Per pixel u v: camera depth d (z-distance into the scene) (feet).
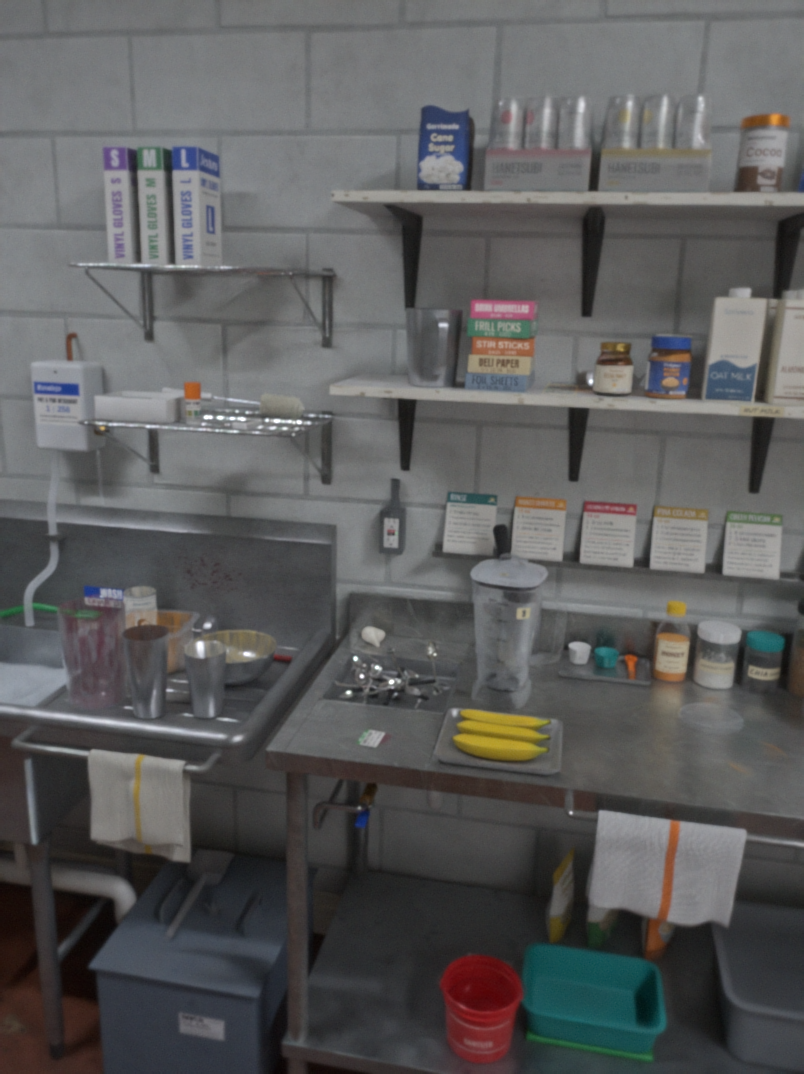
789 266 5.890
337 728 5.535
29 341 7.185
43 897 6.239
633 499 6.545
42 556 7.431
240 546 7.049
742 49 5.694
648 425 6.393
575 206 5.375
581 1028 5.807
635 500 6.544
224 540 7.063
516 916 7.133
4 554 7.500
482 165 6.177
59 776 6.270
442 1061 5.761
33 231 6.942
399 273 6.471
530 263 6.274
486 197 5.293
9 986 7.312
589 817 4.756
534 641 6.518
